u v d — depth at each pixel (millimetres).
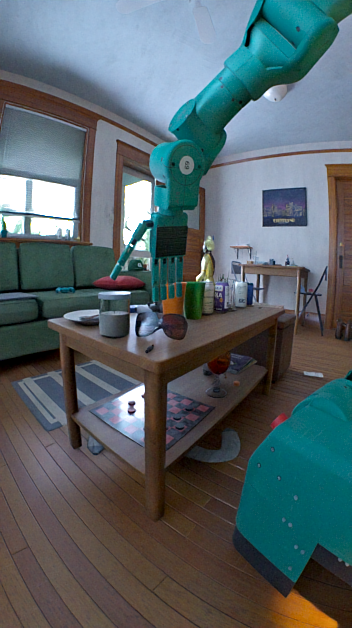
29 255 1944
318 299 3244
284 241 3509
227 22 1313
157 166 424
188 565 446
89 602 331
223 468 794
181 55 1774
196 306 891
